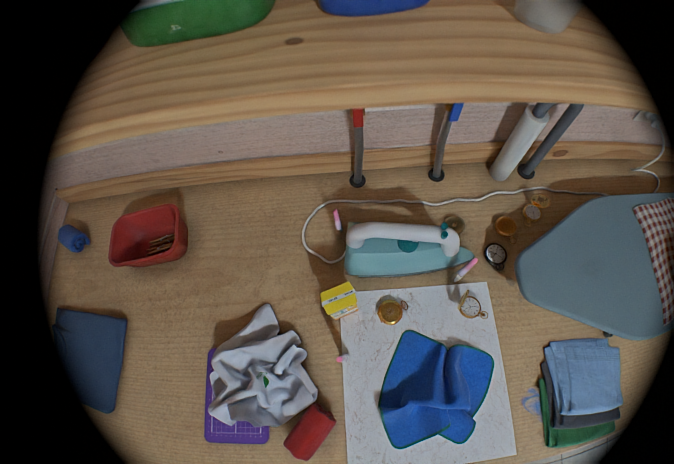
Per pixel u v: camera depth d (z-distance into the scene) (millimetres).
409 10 242
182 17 211
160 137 562
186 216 675
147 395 522
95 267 631
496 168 659
